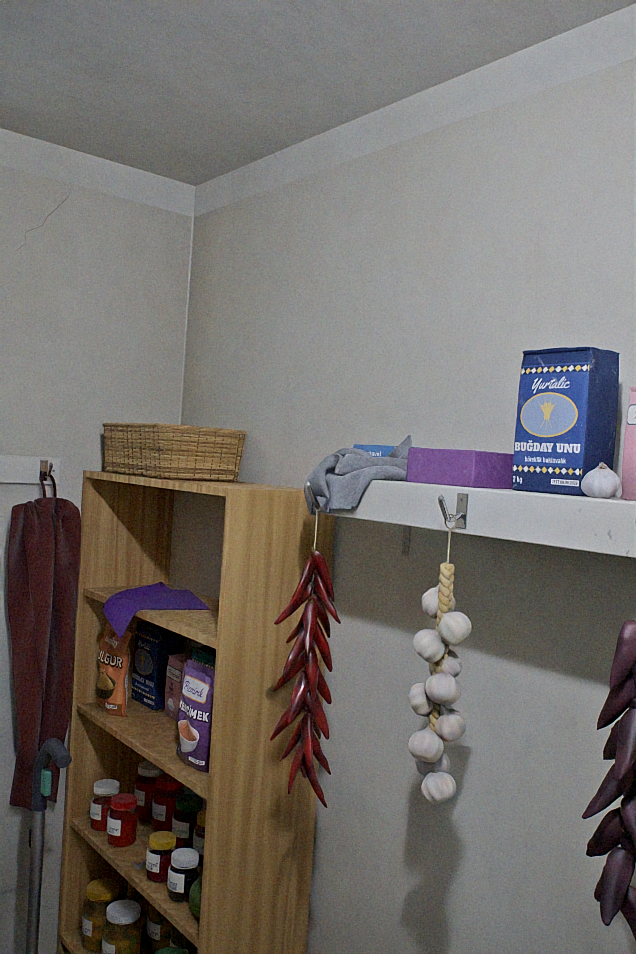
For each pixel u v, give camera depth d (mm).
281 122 1877
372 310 1765
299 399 1951
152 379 2317
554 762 1373
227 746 1663
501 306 1497
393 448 1516
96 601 2217
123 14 1447
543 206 1433
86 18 1468
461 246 1577
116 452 2084
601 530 1063
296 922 1807
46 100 1834
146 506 2296
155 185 2289
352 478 1427
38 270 2094
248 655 1684
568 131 1399
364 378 1776
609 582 1308
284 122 1876
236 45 1534
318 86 1683
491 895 1461
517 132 1483
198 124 1919
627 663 972
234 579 1651
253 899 1727
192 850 1867
